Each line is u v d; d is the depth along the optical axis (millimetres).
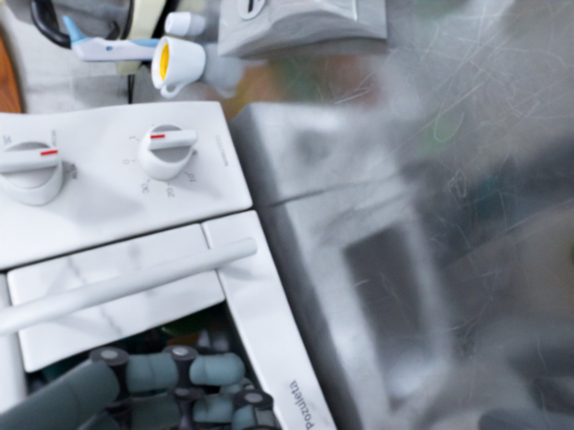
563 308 105
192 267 159
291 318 239
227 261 175
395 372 190
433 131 144
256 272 233
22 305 99
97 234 166
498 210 124
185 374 90
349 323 218
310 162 217
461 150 134
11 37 495
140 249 183
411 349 177
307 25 148
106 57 273
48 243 142
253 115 256
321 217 220
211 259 167
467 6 110
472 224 136
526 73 100
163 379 83
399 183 167
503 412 132
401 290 178
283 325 232
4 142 138
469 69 118
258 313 223
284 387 213
